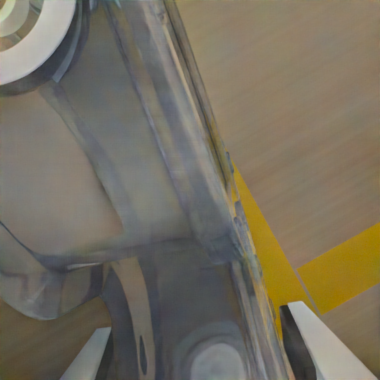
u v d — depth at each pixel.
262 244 0.186
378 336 0.208
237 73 0.166
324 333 0.120
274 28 0.163
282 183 0.181
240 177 0.177
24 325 0.182
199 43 0.161
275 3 0.161
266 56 0.166
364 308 0.203
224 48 0.163
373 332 0.207
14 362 0.186
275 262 0.190
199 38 0.161
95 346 0.130
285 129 0.175
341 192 0.185
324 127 0.177
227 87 0.167
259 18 0.162
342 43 0.168
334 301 0.199
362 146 0.181
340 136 0.179
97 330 0.140
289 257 0.190
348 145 0.180
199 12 0.158
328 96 0.173
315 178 0.182
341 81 0.172
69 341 0.187
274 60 0.167
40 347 0.185
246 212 0.181
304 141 0.177
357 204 0.188
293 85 0.170
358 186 0.186
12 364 0.186
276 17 0.163
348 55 0.170
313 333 0.121
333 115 0.176
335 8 0.165
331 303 0.199
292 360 0.127
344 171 0.183
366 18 0.167
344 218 0.189
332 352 0.111
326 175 0.182
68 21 0.077
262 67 0.167
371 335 0.208
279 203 0.183
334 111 0.175
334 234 0.190
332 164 0.181
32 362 0.187
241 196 0.179
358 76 0.173
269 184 0.180
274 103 0.171
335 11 0.165
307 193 0.183
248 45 0.164
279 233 0.187
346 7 0.165
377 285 0.200
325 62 0.170
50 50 0.077
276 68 0.168
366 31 0.169
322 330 0.121
